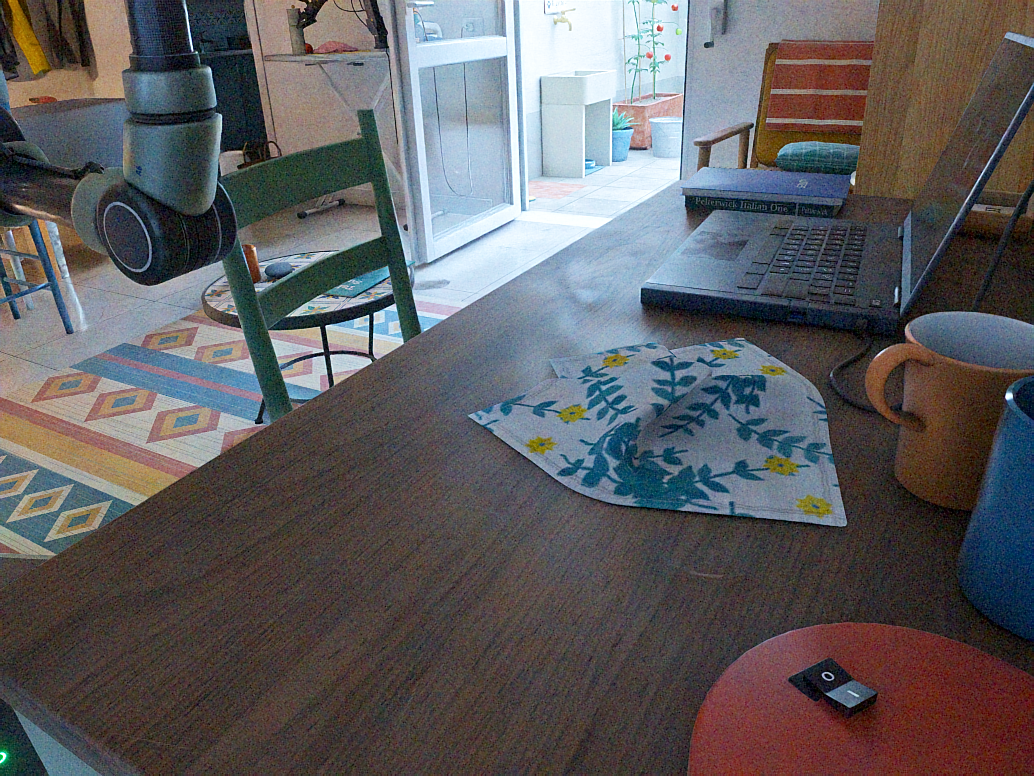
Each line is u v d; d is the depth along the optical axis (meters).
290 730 0.294
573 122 4.743
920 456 0.401
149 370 2.430
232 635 0.341
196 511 0.430
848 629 0.304
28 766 0.830
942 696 0.267
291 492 0.444
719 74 3.175
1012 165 1.075
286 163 1.031
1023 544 0.302
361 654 0.329
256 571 0.381
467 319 0.681
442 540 0.399
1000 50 0.714
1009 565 0.310
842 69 2.755
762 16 2.995
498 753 0.281
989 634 0.321
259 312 0.954
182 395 2.254
